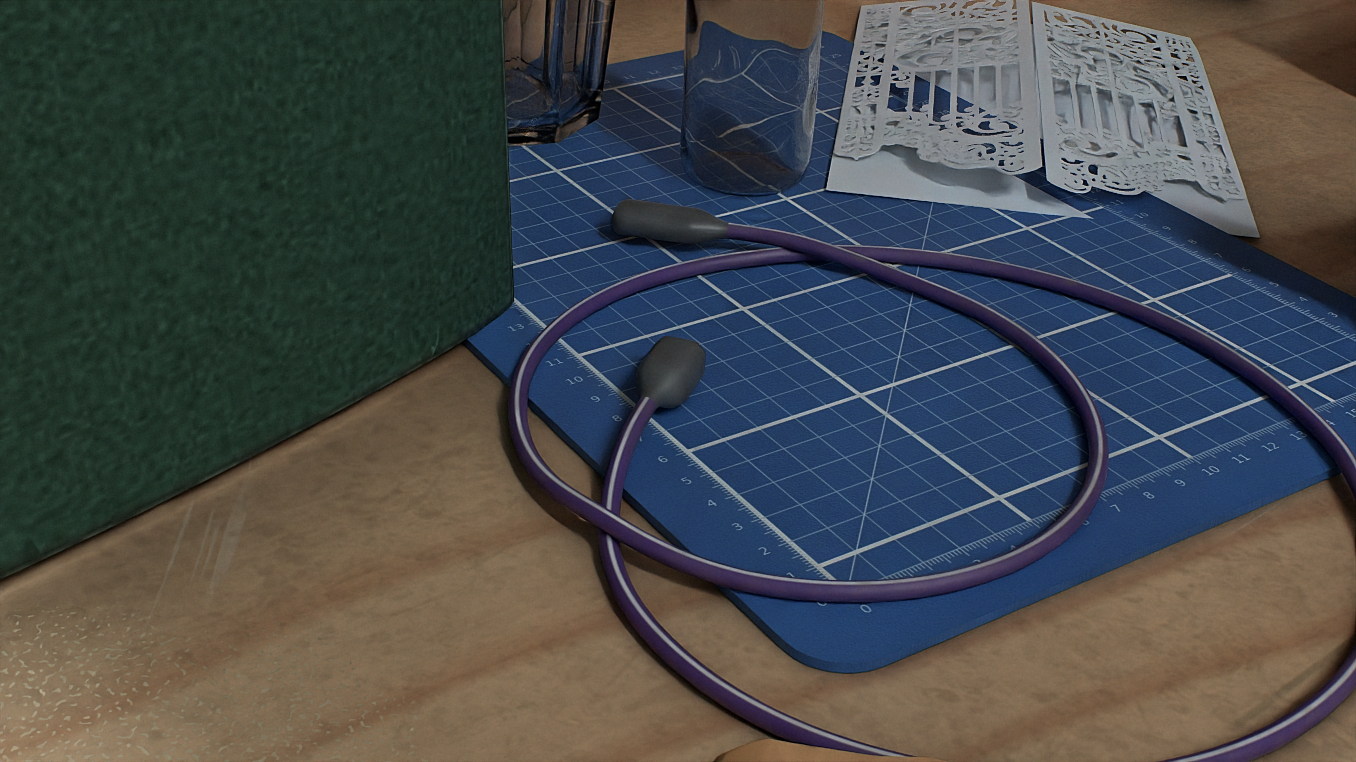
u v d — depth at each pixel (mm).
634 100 578
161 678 328
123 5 329
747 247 487
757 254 474
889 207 513
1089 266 484
